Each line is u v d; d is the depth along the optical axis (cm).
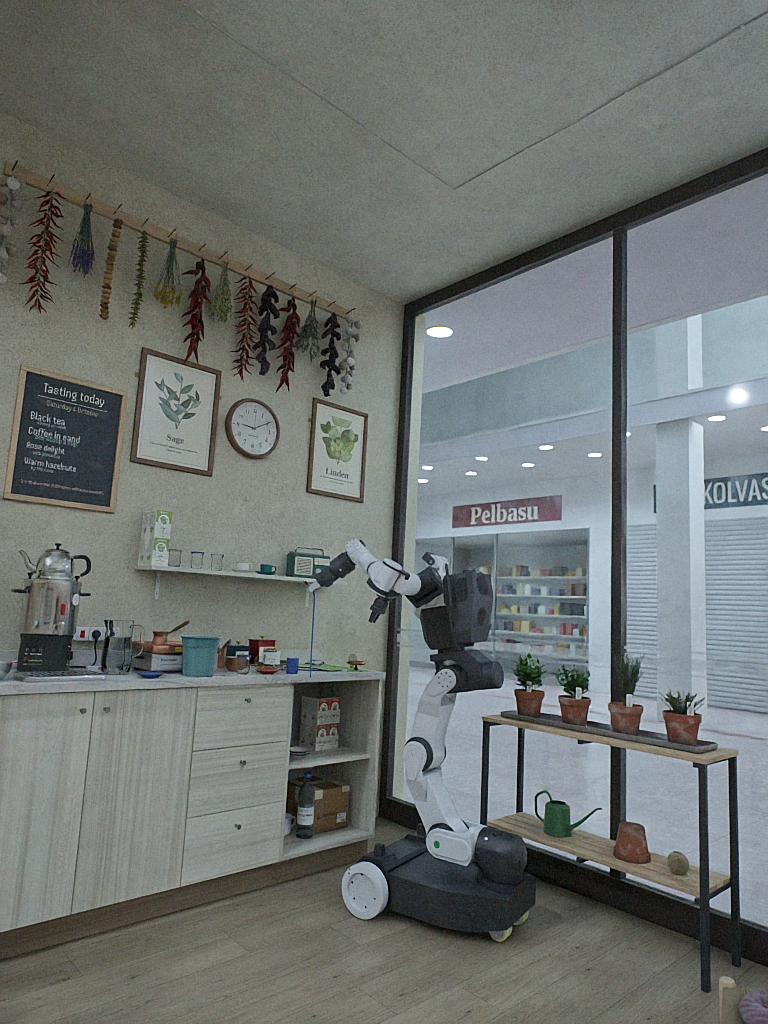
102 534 297.7
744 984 228.4
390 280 407.7
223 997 205.6
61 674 240.9
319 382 386.7
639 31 227.7
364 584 399.5
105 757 242.0
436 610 282.1
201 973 218.2
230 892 276.5
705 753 241.8
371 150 293.3
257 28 234.2
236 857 274.3
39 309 278.8
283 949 236.1
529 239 356.0
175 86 262.5
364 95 262.2
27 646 249.2
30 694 226.8
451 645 280.5
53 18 234.3
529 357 516.9
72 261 291.9
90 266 295.7
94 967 218.5
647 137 277.0
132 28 236.8
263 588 352.0
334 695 357.9
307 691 364.1
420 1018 200.0
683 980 229.0
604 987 222.1
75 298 296.7
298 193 326.5
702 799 230.7
